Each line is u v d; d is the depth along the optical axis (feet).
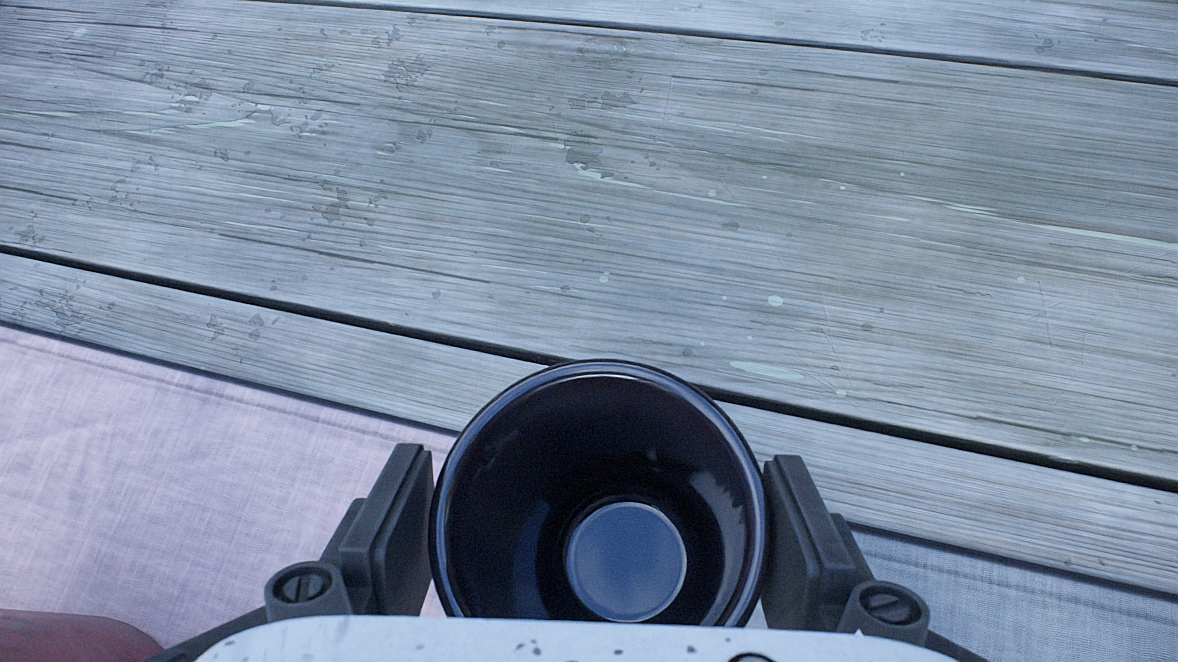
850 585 0.395
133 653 0.722
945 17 0.956
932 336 0.791
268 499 0.831
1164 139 0.840
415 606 0.482
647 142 0.948
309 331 0.914
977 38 0.935
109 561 0.830
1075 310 0.778
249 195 1.016
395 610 0.433
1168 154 0.832
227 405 0.887
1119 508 0.696
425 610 0.756
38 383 0.943
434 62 1.061
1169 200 0.810
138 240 1.016
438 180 0.975
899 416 0.763
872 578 0.422
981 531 0.708
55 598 0.822
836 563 0.394
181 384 0.909
